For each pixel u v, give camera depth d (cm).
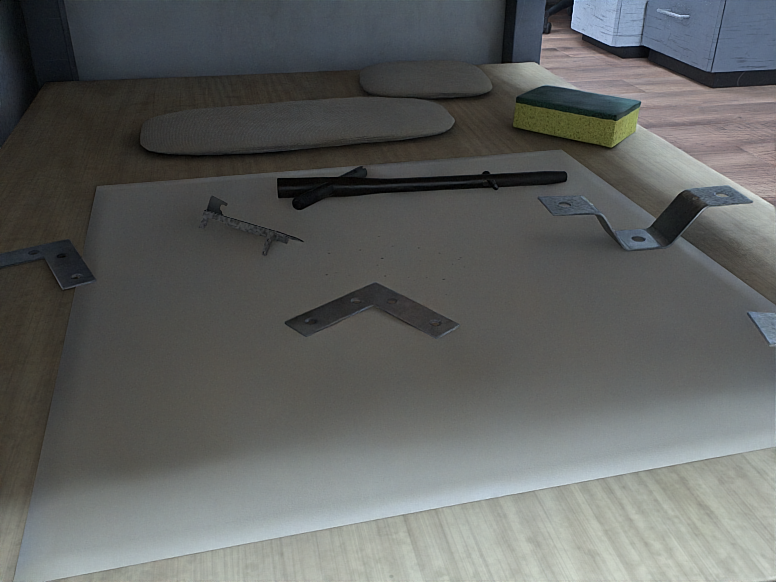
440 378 39.0
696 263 50.5
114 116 78.1
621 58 317.4
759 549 29.5
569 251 51.9
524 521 30.6
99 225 54.8
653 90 273.1
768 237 54.1
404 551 29.2
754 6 263.9
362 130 70.7
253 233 53.7
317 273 48.8
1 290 46.5
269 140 68.1
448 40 103.0
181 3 93.8
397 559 28.9
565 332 42.9
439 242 52.9
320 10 97.7
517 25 99.0
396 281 47.9
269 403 37.0
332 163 66.6
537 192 61.1
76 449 34.1
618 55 319.8
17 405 36.8
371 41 100.9
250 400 37.2
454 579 28.1
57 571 28.3
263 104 77.8
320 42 99.5
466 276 48.6
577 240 53.4
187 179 62.9
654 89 274.3
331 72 95.3
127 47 94.9
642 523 30.6
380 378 38.9
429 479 32.6
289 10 96.9
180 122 72.0
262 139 68.2
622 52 316.5
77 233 53.7
